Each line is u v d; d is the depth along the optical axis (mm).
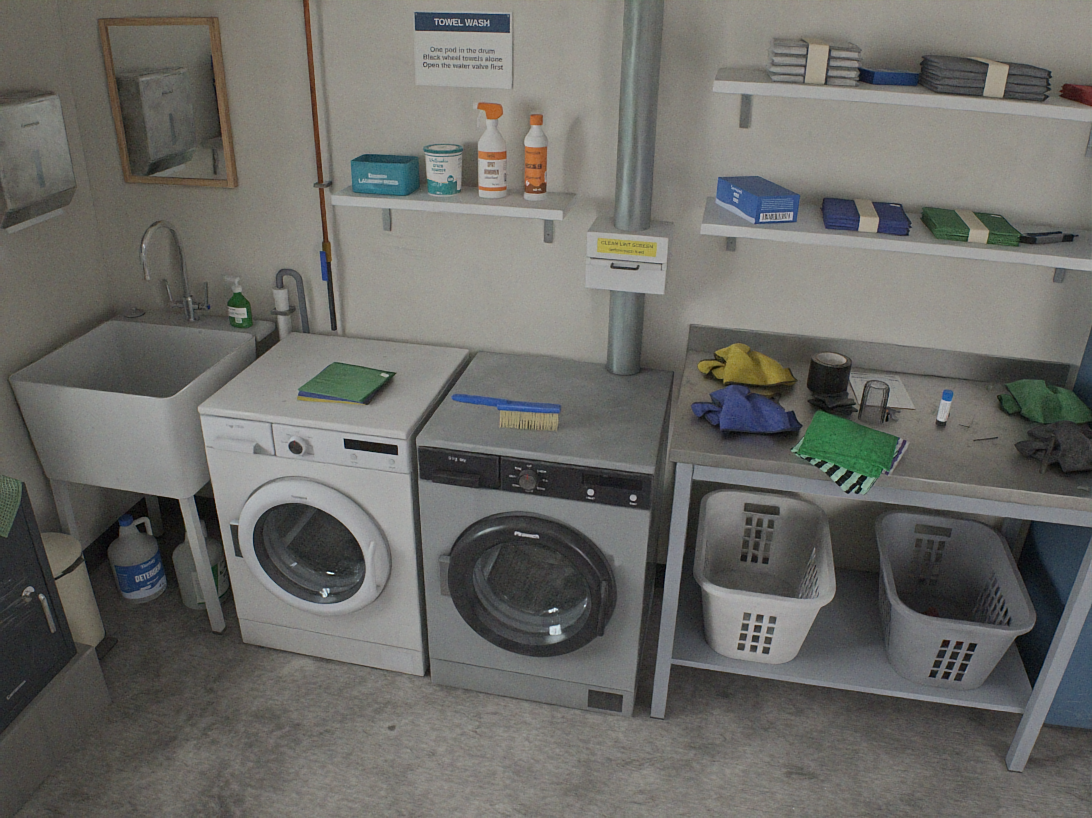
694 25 2193
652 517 2246
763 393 2326
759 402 2115
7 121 2243
